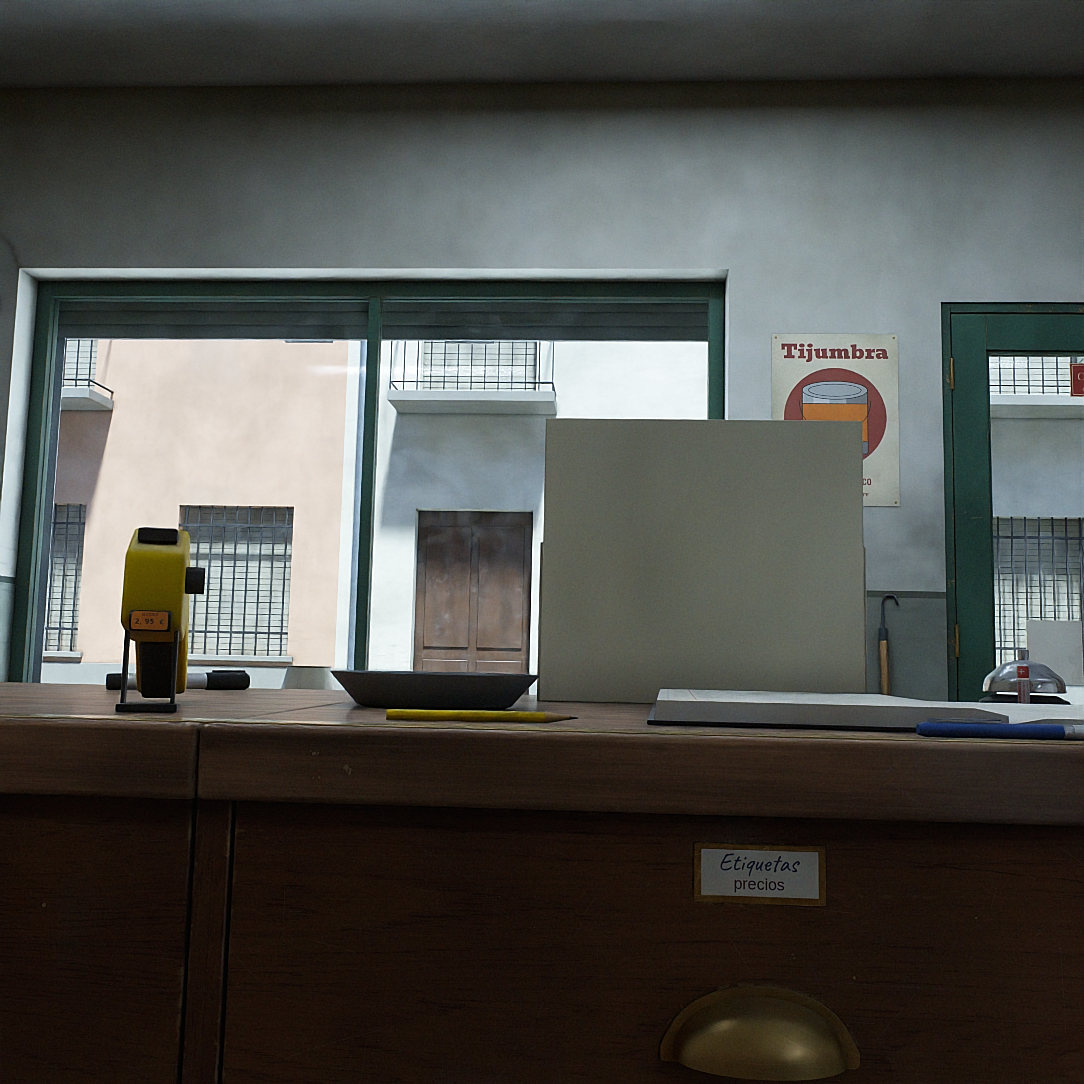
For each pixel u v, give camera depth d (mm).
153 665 765
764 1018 557
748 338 3525
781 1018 557
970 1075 564
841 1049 558
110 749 578
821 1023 561
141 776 576
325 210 3657
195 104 3727
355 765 570
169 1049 589
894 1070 566
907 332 3497
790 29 3325
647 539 1024
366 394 3708
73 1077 590
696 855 582
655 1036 575
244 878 597
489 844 591
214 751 575
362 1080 581
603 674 1012
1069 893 571
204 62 3583
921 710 647
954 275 3509
